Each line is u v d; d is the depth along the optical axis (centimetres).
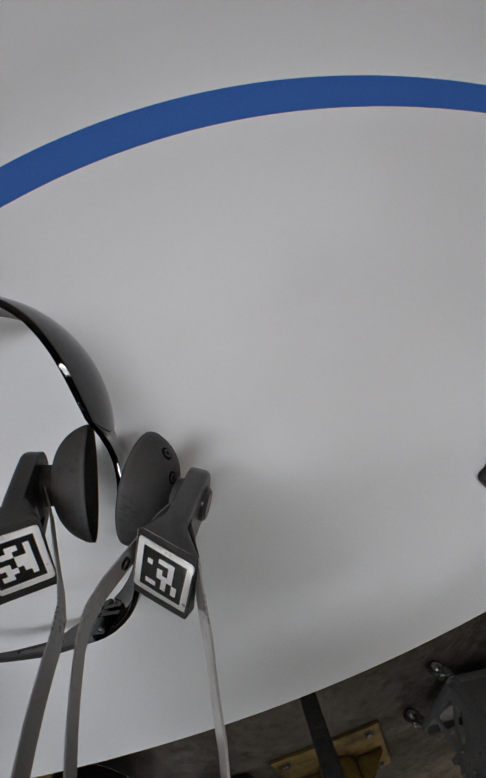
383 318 13.1
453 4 5.7
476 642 150.9
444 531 19.6
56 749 19.8
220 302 11.2
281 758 152.0
